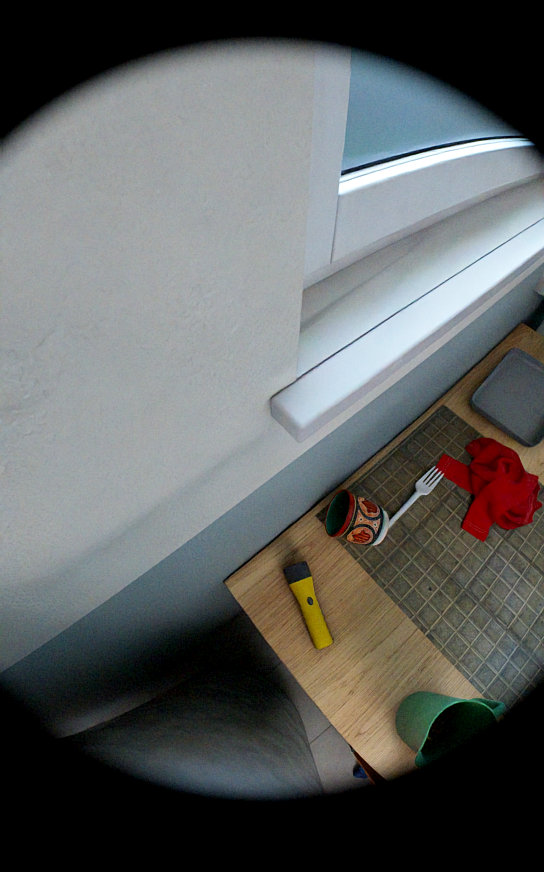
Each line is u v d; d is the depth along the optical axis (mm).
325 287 345
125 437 193
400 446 785
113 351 149
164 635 674
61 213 99
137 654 643
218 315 176
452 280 349
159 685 1214
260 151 127
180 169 113
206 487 310
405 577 628
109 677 641
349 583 628
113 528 252
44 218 97
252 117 115
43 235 100
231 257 156
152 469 233
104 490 213
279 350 235
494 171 384
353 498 615
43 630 292
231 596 868
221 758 367
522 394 853
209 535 409
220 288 165
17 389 130
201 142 111
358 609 602
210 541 428
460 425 810
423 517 691
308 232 263
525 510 648
